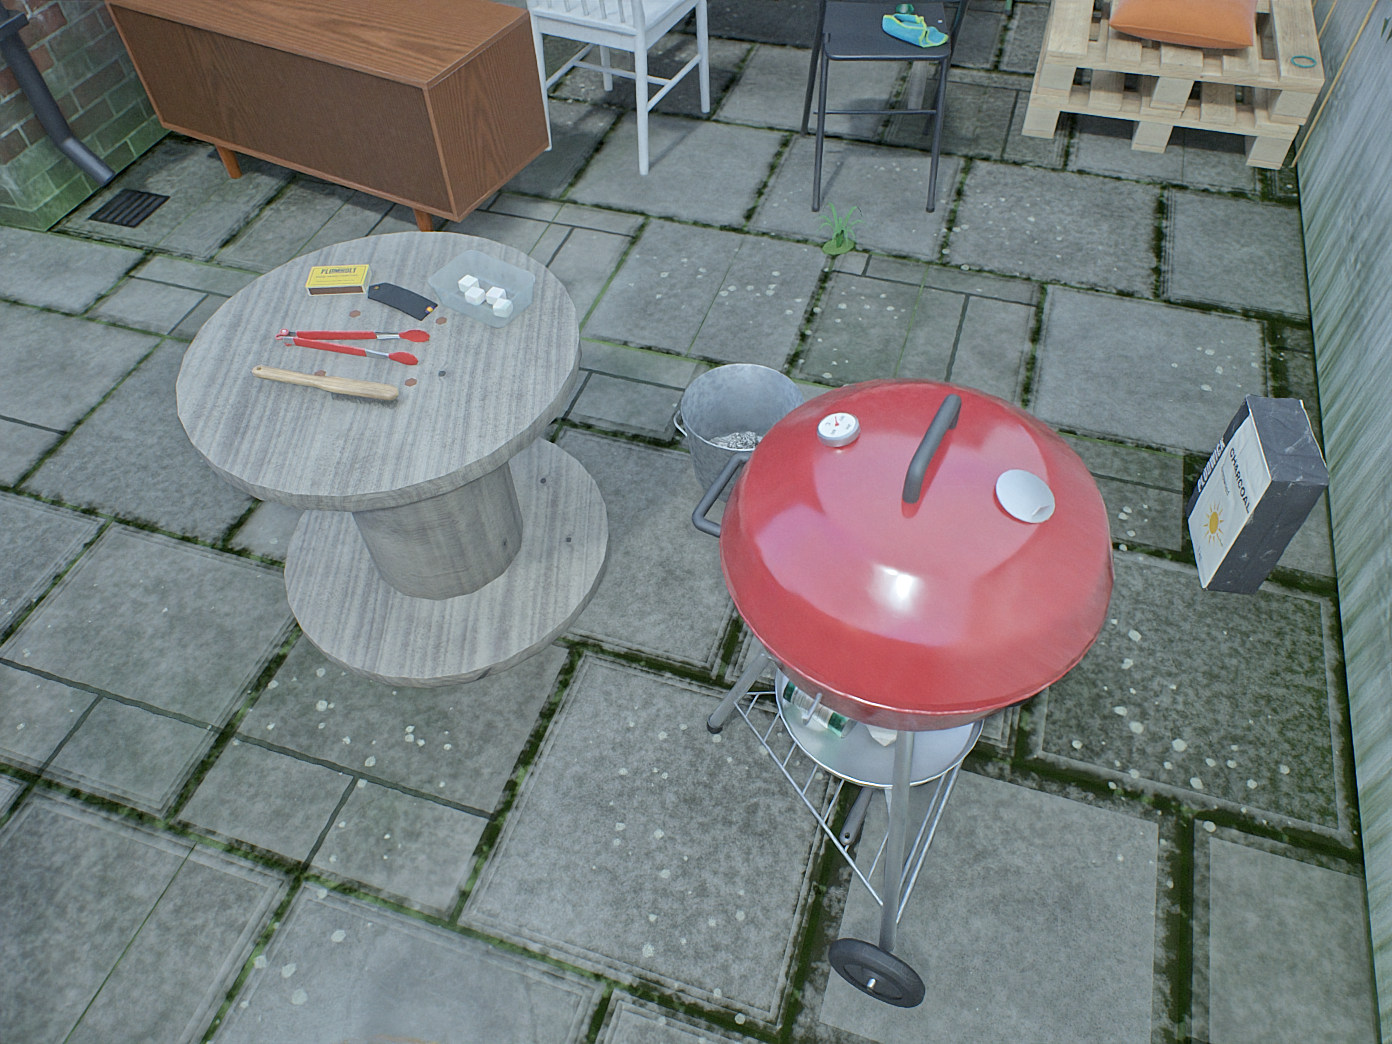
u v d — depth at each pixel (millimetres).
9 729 2019
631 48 3004
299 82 2786
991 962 1684
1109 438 2451
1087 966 1675
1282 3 3298
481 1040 1628
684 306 2825
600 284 2900
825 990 1663
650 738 1967
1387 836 1700
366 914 1763
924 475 1167
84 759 1971
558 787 1906
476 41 2682
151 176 3344
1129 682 2017
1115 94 3233
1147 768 1898
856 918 1736
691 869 1798
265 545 2308
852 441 1214
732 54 3783
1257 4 3347
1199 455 2408
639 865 1805
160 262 3029
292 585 2183
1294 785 1869
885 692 1135
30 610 2212
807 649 1158
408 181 2850
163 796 1916
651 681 2049
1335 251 2630
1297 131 3253
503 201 3189
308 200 3224
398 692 2049
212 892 1795
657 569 2232
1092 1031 1612
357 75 2654
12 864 1839
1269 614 2112
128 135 3369
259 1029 1648
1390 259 2257
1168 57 3085
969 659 1102
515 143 2953
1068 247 2952
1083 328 2717
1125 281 2842
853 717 1263
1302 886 1749
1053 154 3278
